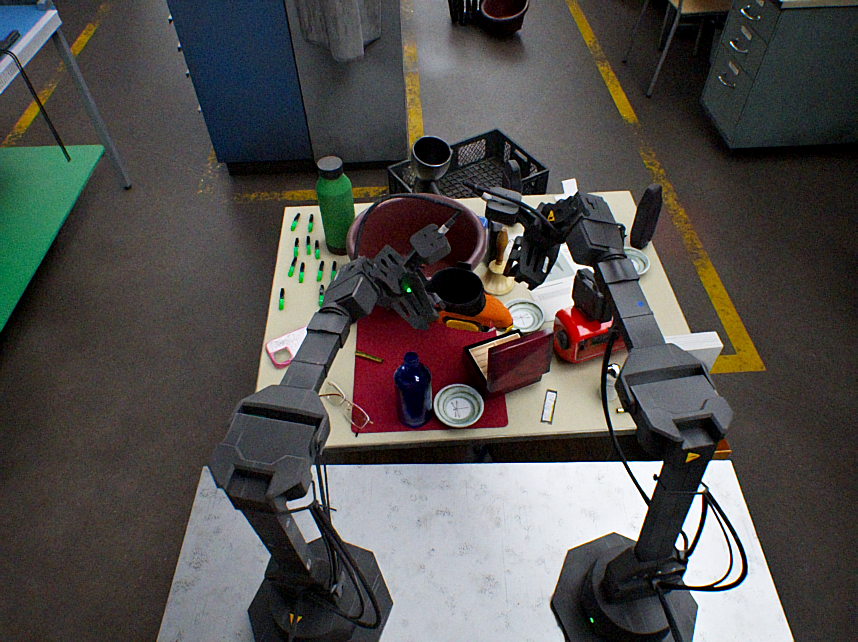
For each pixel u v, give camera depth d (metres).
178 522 1.826
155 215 2.772
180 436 2.019
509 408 1.211
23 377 2.183
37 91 3.523
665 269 2.509
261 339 2.287
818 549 1.752
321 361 0.736
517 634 0.920
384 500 1.063
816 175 2.917
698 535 0.752
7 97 3.483
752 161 2.996
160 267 2.548
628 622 0.854
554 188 2.871
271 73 2.590
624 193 1.656
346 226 1.447
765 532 1.786
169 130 3.235
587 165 2.988
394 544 1.012
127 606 1.671
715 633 0.918
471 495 1.067
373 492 1.073
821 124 2.895
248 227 2.710
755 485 1.883
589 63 3.669
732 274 2.486
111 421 2.059
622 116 3.276
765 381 2.138
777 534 1.782
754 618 0.931
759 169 2.953
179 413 2.077
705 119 3.250
